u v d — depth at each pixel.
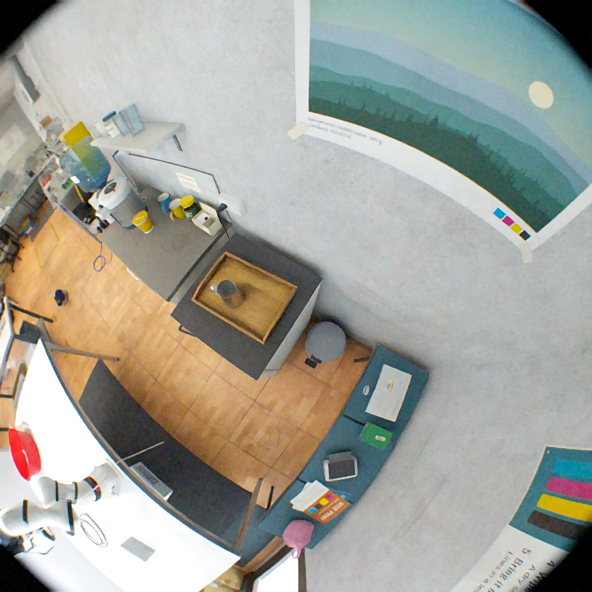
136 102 0.467
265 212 0.776
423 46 0.122
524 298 0.352
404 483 0.688
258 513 1.134
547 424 0.251
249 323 0.803
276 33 0.189
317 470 0.924
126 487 0.539
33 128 1.394
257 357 0.767
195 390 1.502
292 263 0.897
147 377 1.528
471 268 0.426
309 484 0.890
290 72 0.265
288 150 0.462
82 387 1.456
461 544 0.212
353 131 0.329
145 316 1.718
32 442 0.495
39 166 2.060
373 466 0.914
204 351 1.611
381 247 0.589
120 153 0.810
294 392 1.497
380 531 0.539
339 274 0.873
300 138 0.412
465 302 0.533
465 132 0.203
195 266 0.936
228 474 1.265
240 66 0.279
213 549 0.455
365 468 0.913
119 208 0.850
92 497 0.380
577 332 0.239
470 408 0.642
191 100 0.412
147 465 1.074
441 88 0.168
